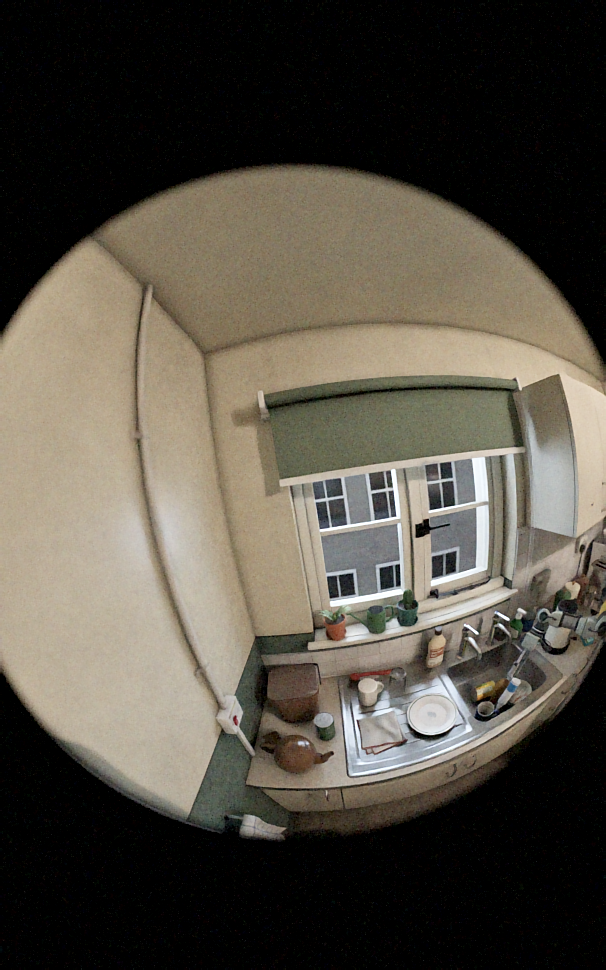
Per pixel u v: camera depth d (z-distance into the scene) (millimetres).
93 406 263
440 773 340
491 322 550
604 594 305
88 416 254
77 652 168
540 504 614
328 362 716
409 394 662
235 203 171
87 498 251
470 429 652
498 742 313
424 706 551
